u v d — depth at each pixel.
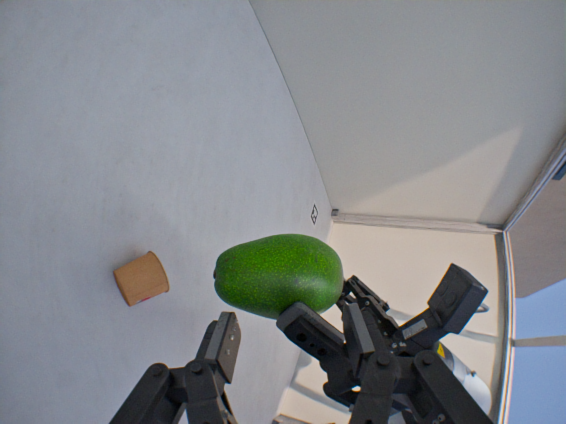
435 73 0.427
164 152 0.290
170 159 0.303
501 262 0.750
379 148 0.743
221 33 0.340
